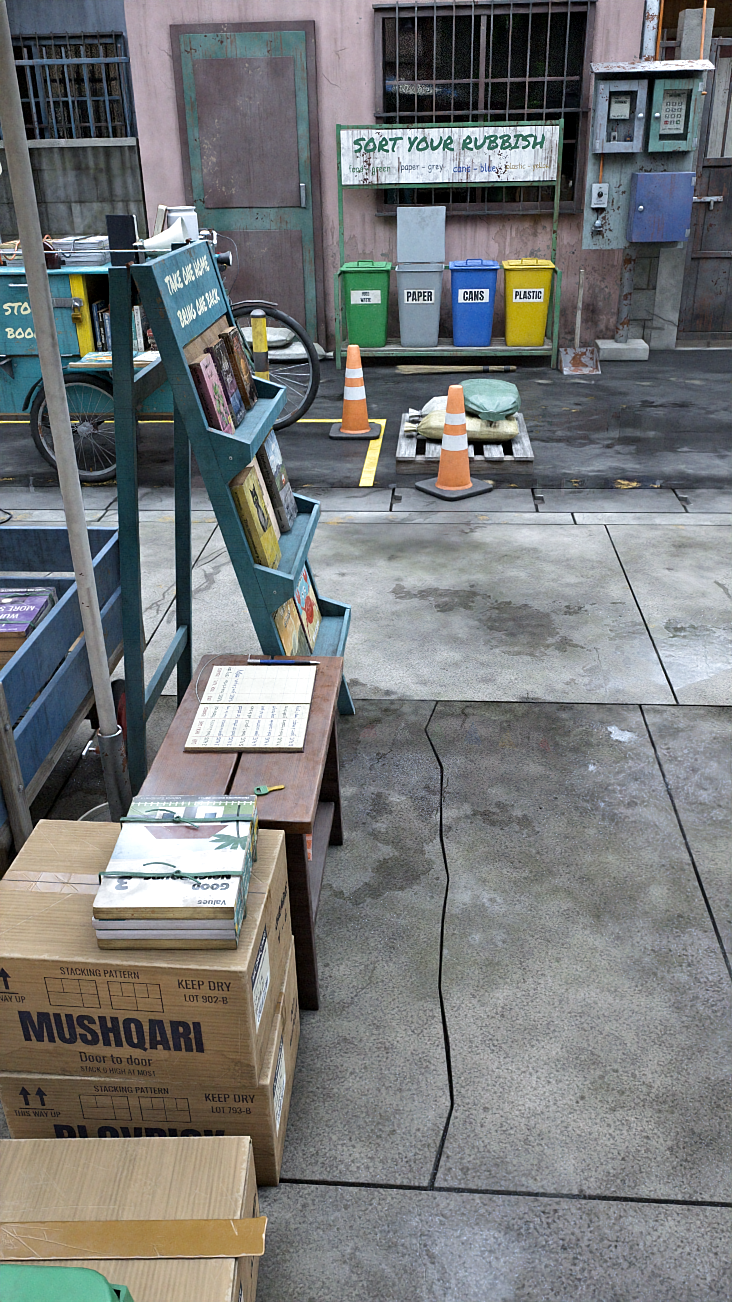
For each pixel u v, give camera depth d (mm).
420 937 1988
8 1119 1484
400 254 6895
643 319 7192
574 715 2734
